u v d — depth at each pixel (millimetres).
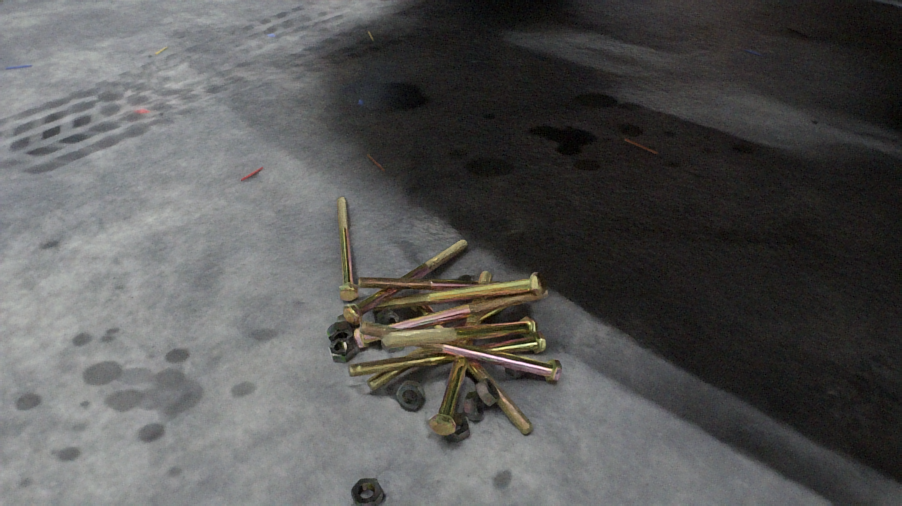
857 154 697
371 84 841
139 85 847
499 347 452
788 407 430
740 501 377
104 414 428
